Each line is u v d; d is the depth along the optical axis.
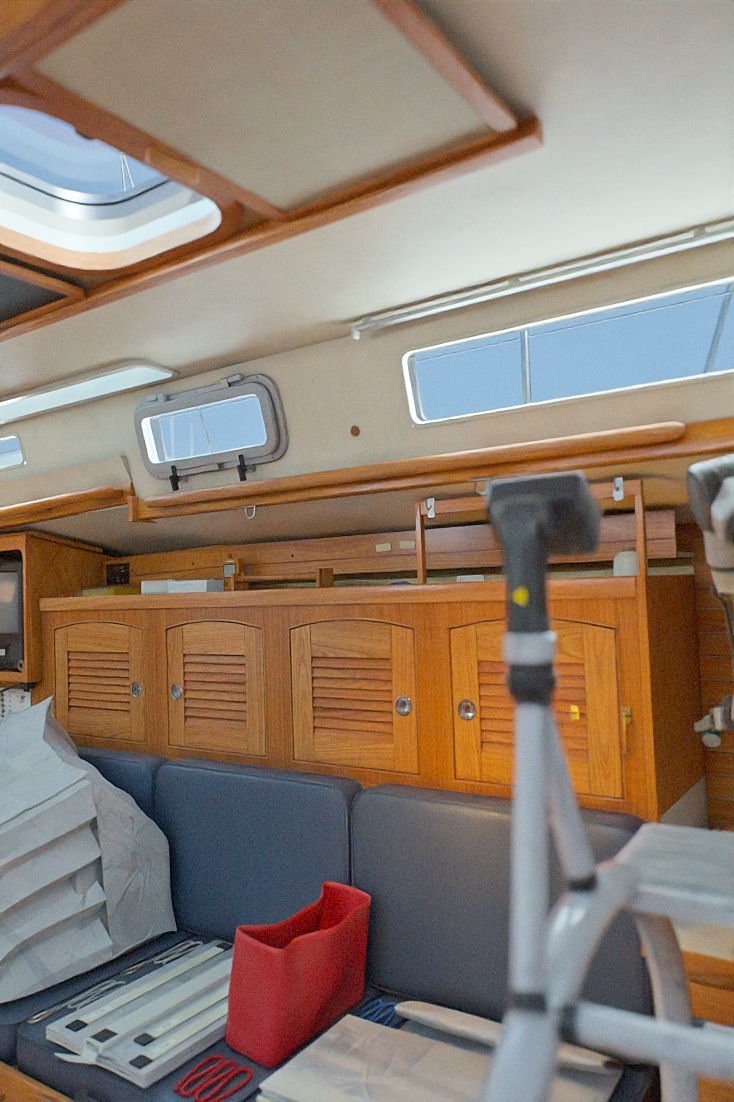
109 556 2.908
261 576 2.278
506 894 1.595
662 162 1.118
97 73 0.876
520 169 1.135
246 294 1.557
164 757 2.314
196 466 2.085
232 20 0.802
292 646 2.052
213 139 1.011
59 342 1.817
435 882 1.685
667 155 1.101
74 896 1.888
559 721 1.648
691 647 1.831
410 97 0.938
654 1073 1.442
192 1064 1.513
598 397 1.508
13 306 1.558
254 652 2.125
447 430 1.700
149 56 0.852
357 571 2.247
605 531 1.852
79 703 2.548
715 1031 1.086
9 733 2.207
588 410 1.528
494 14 0.850
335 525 2.199
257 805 1.981
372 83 0.910
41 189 1.375
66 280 1.496
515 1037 0.640
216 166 1.075
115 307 1.620
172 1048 1.508
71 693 2.575
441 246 1.362
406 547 2.156
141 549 2.927
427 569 2.244
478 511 1.946
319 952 1.571
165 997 1.683
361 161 1.075
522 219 1.273
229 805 2.032
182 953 1.970
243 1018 1.537
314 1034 1.585
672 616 1.706
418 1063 1.423
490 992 1.607
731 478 1.182
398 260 1.414
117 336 1.779
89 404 2.291
